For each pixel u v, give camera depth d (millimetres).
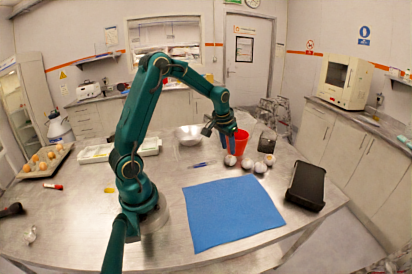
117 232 207
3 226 270
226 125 478
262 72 2855
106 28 1796
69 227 367
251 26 2354
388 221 761
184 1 1891
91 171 614
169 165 664
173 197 514
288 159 683
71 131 1920
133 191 338
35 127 1596
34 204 406
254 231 393
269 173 608
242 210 460
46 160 618
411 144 651
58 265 254
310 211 433
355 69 1071
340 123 1314
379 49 996
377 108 1228
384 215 814
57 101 2086
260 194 512
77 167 632
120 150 302
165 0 1821
